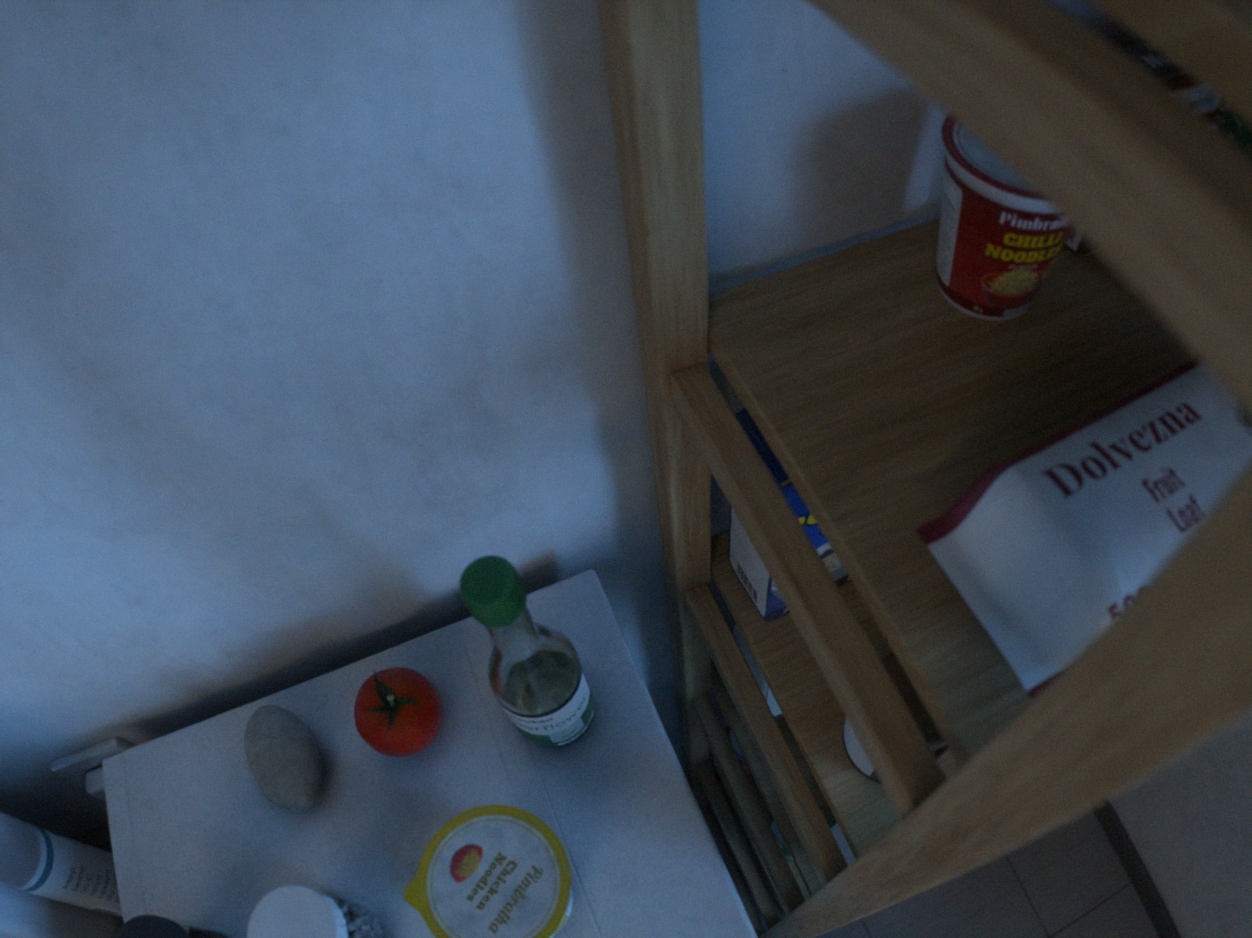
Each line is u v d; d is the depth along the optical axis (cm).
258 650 65.7
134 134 31.0
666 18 31.4
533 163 40.7
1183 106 11.9
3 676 54.7
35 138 28.8
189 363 41.6
